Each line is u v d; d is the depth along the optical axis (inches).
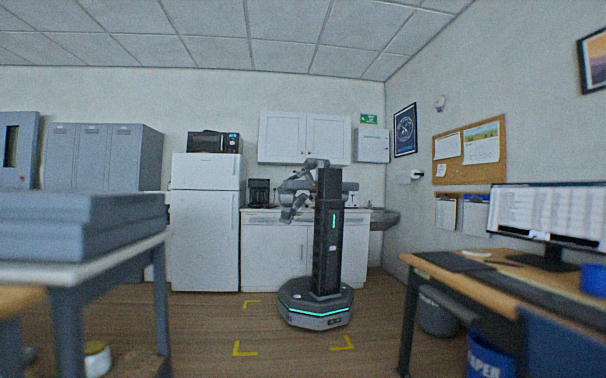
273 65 95.81
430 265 35.20
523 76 43.86
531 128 42.82
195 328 53.95
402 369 39.77
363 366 42.45
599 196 27.25
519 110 45.18
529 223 36.15
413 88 85.04
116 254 23.09
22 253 18.14
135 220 28.24
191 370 39.89
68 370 17.38
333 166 101.86
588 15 32.24
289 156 91.08
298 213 79.13
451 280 29.07
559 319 18.27
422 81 79.26
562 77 36.80
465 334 52.01
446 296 30.44
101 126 76.38
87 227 19.73
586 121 33.68
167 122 96.17
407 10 60.35
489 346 39.09
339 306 55.88
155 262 35.92
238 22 67.81
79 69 91.16
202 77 98.17
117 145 77.11
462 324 56.48
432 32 69.16
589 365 13.33
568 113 36.23
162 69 95.92
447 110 67.39
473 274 29.42
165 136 96.03
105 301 63.41
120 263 25.15
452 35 63.33
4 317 11.74
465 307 27.03
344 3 59.12
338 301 56.16
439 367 41.41
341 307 56.13
